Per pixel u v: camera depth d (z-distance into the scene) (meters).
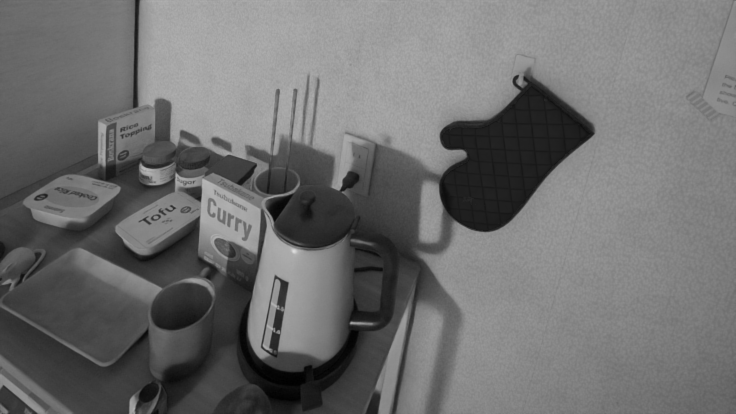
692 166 0.602
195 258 0.717
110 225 0.758
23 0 0.746
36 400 0.662
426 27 0.720
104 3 0.887
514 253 0.721
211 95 0.927
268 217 0.563
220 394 0.529
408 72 0.744
